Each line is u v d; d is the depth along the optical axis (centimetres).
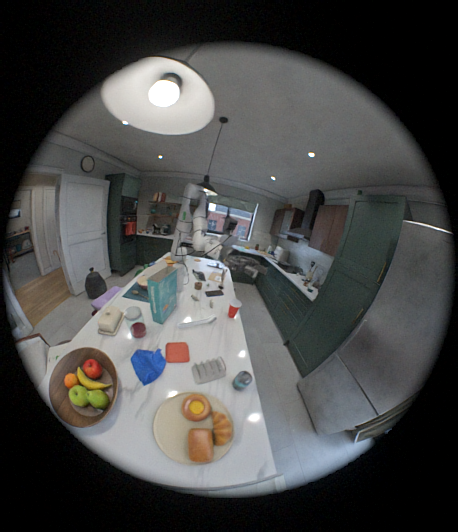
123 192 155.0
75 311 93.7
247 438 17.0
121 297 62.2
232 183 271.1
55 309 70.3
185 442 13.1
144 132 78.8
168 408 22.0
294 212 223.6
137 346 39.9
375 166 44.4
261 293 290.8
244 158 147.2
